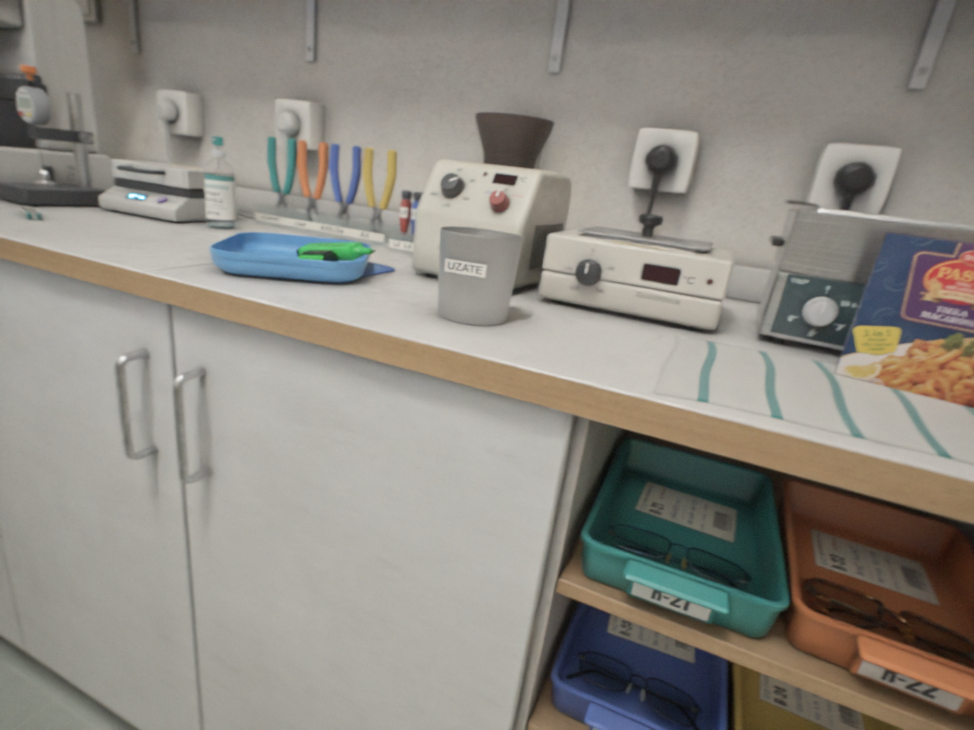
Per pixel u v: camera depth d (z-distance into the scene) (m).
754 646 0.467
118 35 1.231
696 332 0.612
